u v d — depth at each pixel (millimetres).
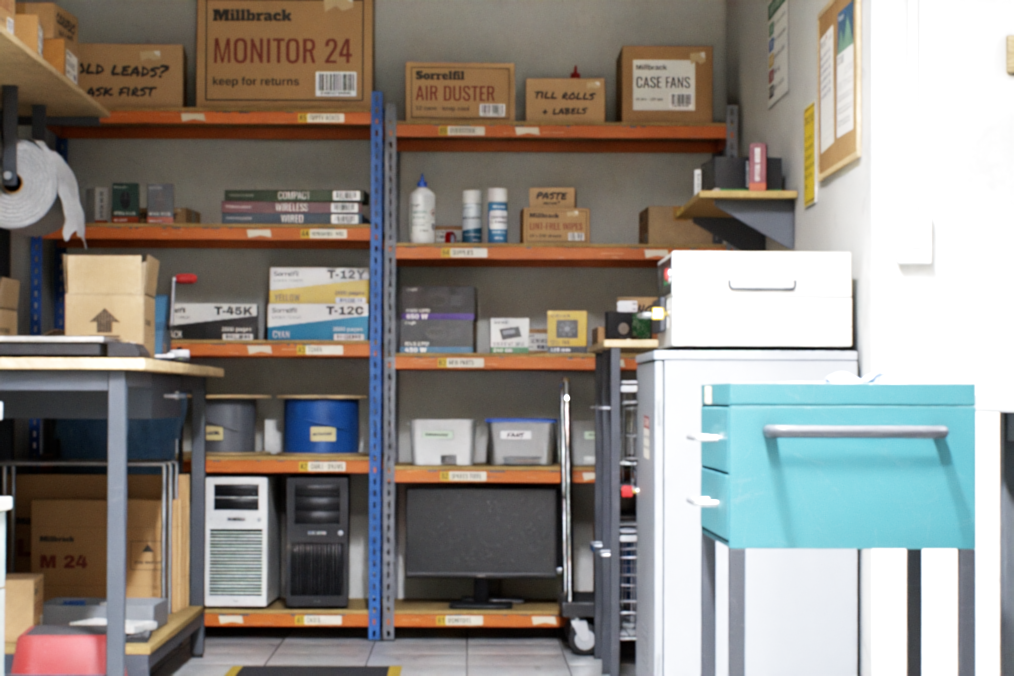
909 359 5303
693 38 8330
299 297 8024
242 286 8284
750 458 3661
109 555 5565
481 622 7774
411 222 7868
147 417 6085
